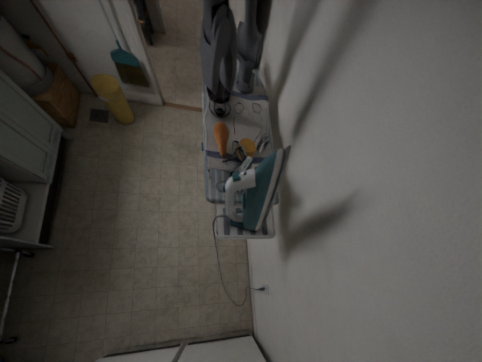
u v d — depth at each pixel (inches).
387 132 9.11
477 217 6.08
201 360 32.89
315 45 15.02
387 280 9.46
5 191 35.42
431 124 7.26
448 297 6.95
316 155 15.58
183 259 49.14
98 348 40.25
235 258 52.65
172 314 45.32
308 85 16.38
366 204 10.58
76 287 41.99
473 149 6.11
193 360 33.09
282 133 23.10
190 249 50.23
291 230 21.58
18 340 37.48
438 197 7.13
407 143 8.19
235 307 49.32
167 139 56.75
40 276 40.90
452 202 6.71
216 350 36.99
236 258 52.72
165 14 69.41
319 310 16.16
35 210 39.80
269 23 26.29
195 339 45.18
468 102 6.18
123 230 47.34
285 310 24.77
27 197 39.86
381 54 9.25
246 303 50.28
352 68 11.19
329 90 13.48
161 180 53.06
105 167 50.16
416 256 8.02
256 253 42.43
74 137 50.14
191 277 48.51
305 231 18.12
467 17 6.12
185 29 69.99
